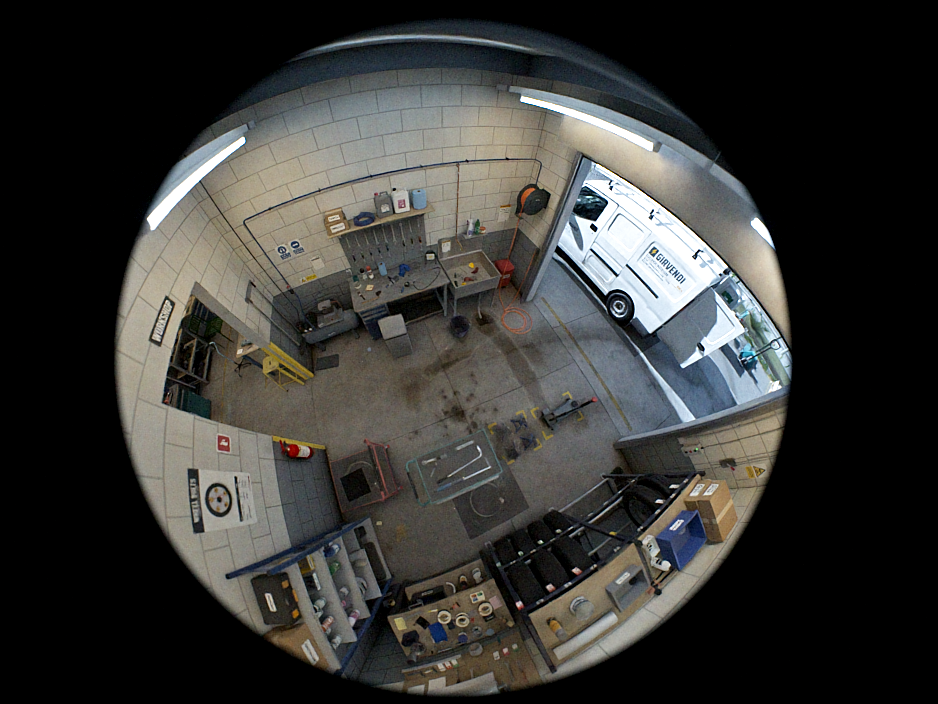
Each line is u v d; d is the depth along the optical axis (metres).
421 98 1.507
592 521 1.810
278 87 0.843
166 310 0.967
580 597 0.974
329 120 1.392
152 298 0.848
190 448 0.936
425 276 3.181
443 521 2.486
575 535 1.861
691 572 0.856
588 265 4.123
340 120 1.434
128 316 0.649
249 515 1.176
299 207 1.968
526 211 2.682
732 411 1.281
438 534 2.409
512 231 3.540
